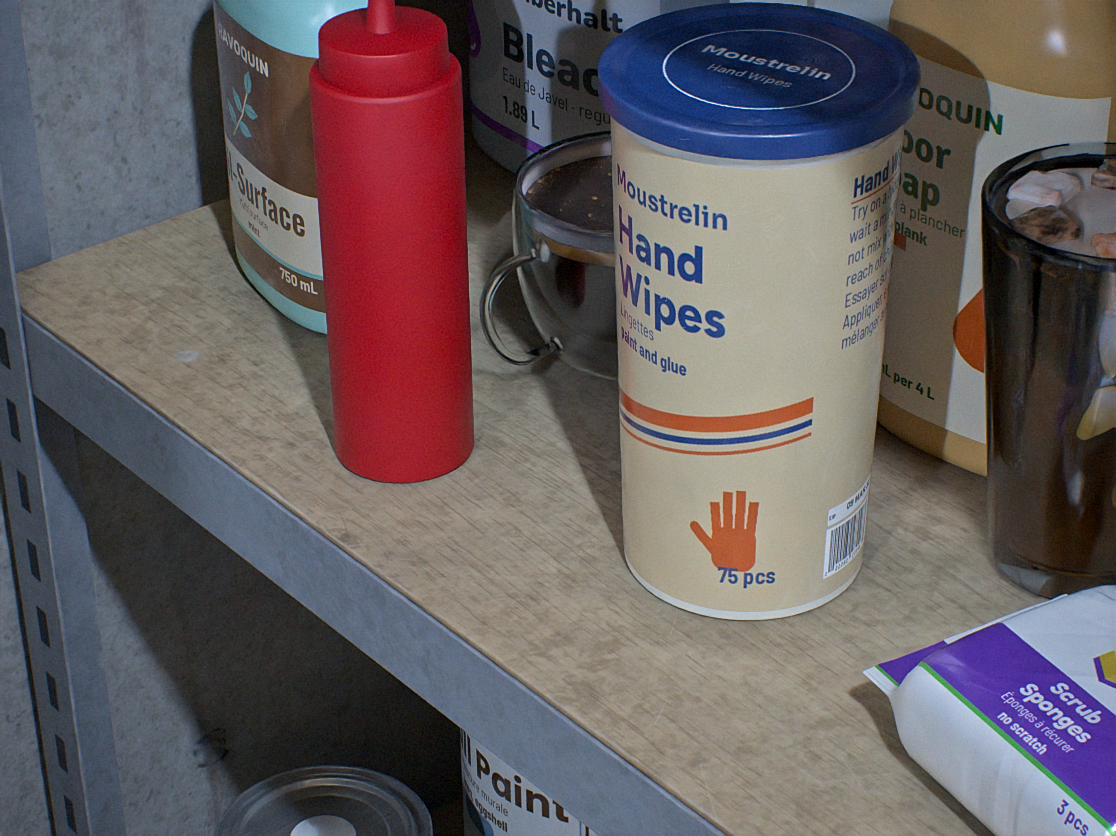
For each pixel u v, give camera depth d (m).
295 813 1.307
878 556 0.960
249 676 1.385
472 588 0.945
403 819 1.302
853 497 0.918
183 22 1.185
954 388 0.989
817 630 0.922
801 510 0.902
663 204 0.846
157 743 1.361
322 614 0.998
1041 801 0.785
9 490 1.198
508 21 1.179
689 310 0.861
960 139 0.938
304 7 1.023
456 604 0.937
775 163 0.824
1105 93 0.906
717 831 0.835
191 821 1.401
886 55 0.869
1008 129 0.922
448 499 0.995
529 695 0.897
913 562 0.956
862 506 0.929
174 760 1.374
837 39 0.879
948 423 0.998
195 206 1.232
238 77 1.073
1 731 1.288
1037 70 0.906
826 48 0.873
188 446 1.039
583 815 0.897
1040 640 0.834
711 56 0.868
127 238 1.177
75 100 1.164
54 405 1.129
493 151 1.228
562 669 0.904
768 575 0.915
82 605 1.259
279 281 1.100
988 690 0.816
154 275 1.147
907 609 0.932
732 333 0.860
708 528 0.906
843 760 0.861
